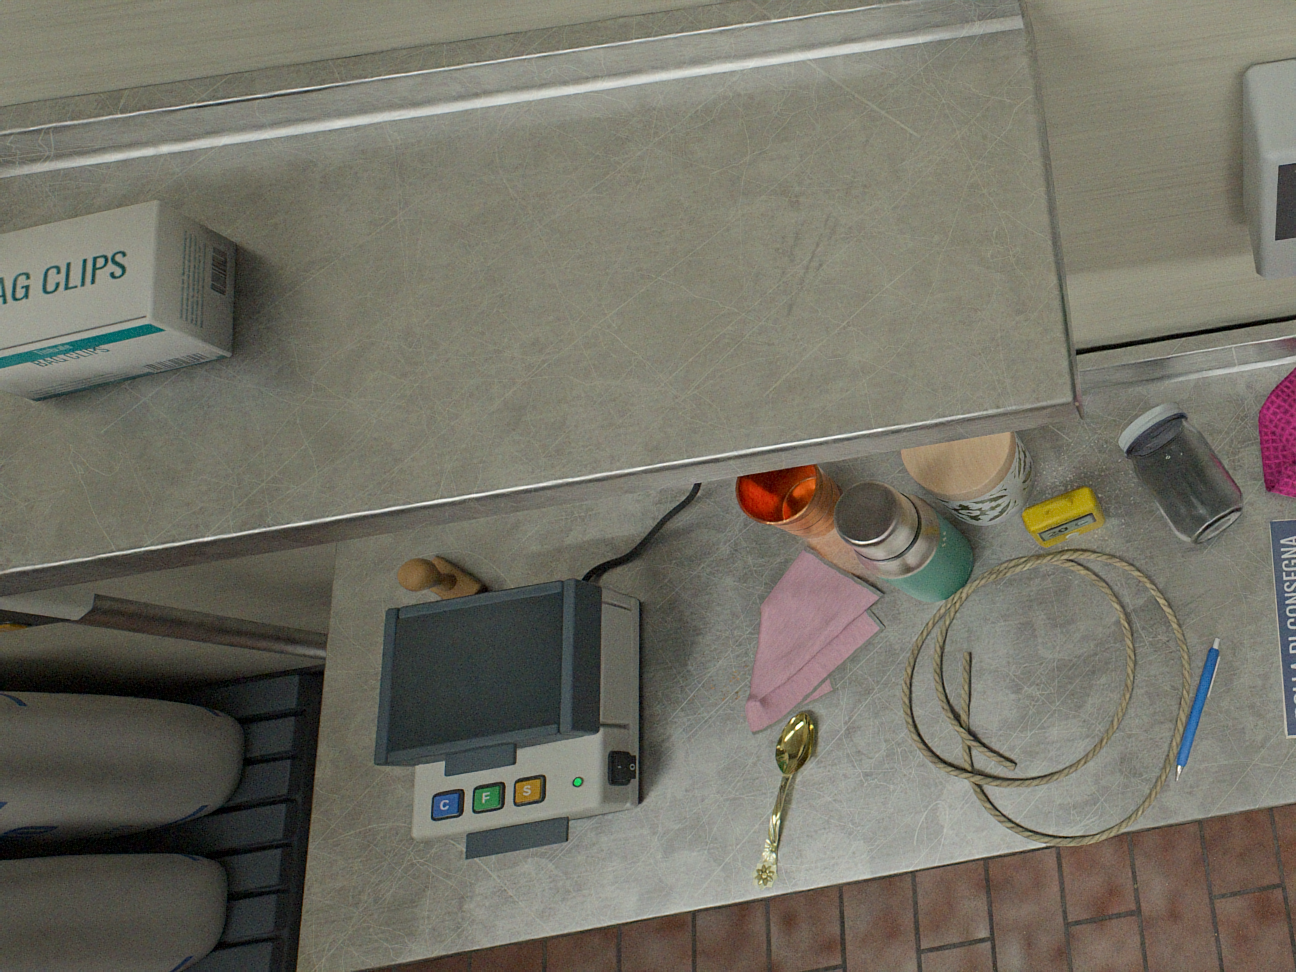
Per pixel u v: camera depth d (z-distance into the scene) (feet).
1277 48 2.573
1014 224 2.084
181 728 5.709
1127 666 3.724
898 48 2.211
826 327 2.019
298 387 1.990
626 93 2.182
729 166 2.128
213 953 5.779
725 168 2.127
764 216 2.093
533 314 2.032
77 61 2.017
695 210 2.098
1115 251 3.363
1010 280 2.047
